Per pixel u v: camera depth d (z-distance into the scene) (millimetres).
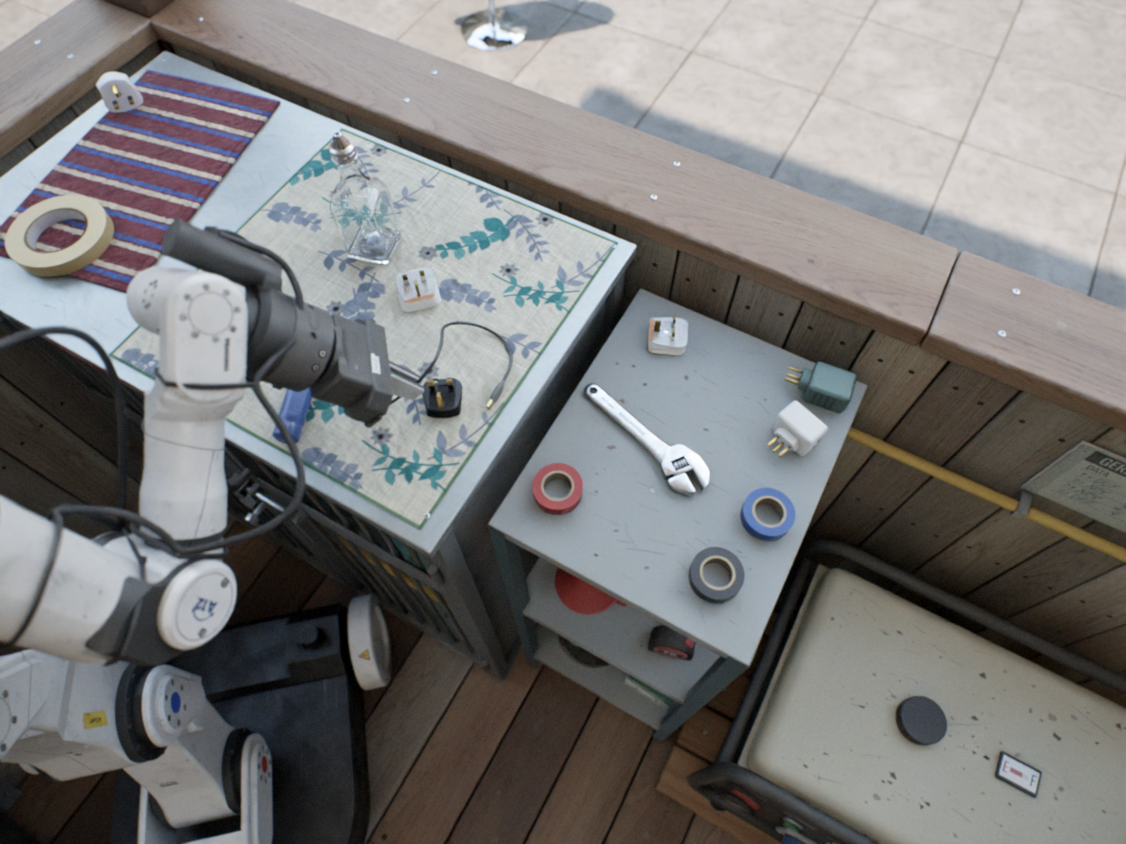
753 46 2758
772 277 961
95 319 943
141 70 1183
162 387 606
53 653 570
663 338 997
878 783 1079
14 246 972
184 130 1108
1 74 1149
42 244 999
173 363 597
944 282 942
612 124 1087
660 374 992
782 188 1022
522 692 1650
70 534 562
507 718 1624
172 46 1274
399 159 1080
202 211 1034
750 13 2857
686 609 839
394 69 1150
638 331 1027
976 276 945
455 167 1144
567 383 1090
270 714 1471
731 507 899
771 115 2573
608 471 923
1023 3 2880
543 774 1570
